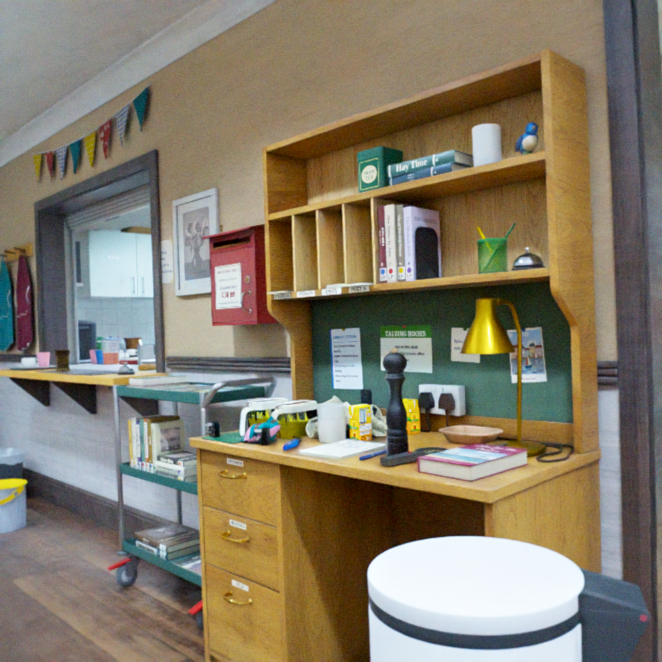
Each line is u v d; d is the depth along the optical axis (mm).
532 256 1653
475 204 1923
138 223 6351
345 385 2319
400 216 1913
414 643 946
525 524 1416
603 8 1648
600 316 1702
